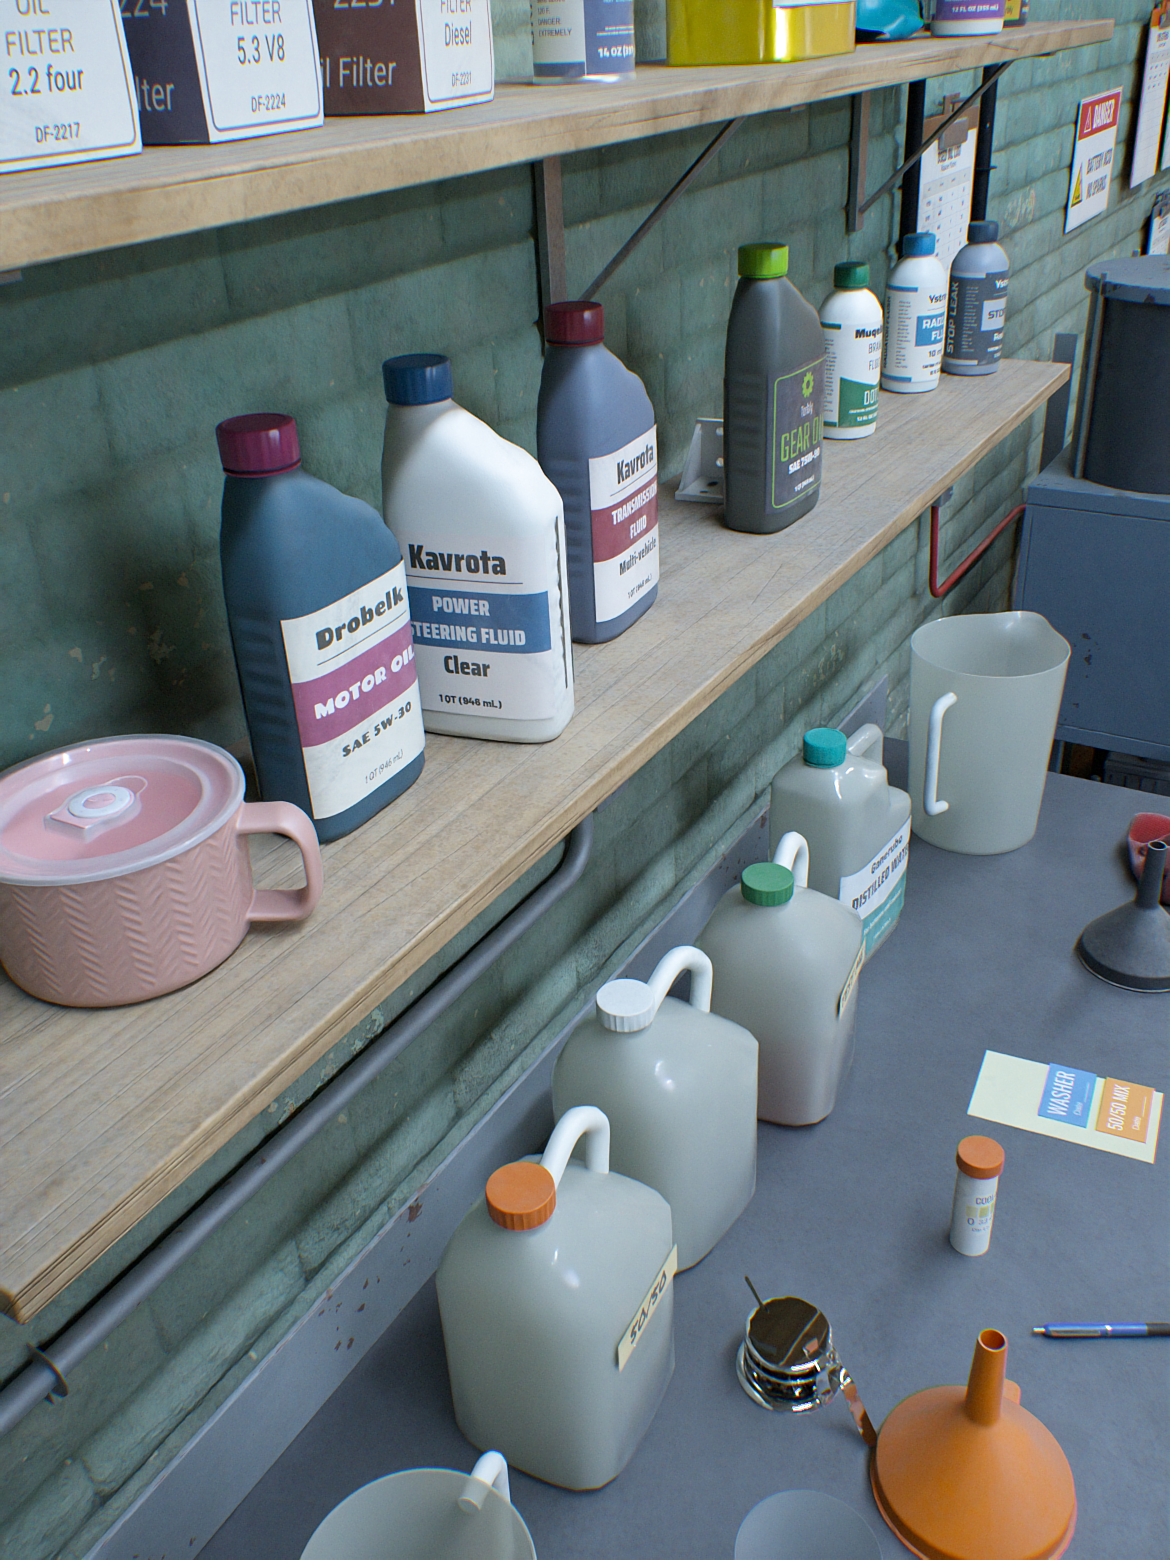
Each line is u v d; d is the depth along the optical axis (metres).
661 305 1.240
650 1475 1.022
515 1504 1.008
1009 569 2.616
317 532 0.692
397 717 0.781
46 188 0.439
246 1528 1.002
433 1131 1.219
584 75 0.839
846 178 1.538
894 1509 0.972
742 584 1.071
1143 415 1.975
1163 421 1.964
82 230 0.430
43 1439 0.878
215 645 0.855
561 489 0.931
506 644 0.819
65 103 0.502
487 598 0.807
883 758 1.955
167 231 0.458
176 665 0.831
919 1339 1.113
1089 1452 1.021
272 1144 0.994
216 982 0.659
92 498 0.751
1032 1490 0.950
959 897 1.648
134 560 0.784
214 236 0.784
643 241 1.190
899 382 1.541
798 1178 1.271
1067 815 1.797
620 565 0.964
